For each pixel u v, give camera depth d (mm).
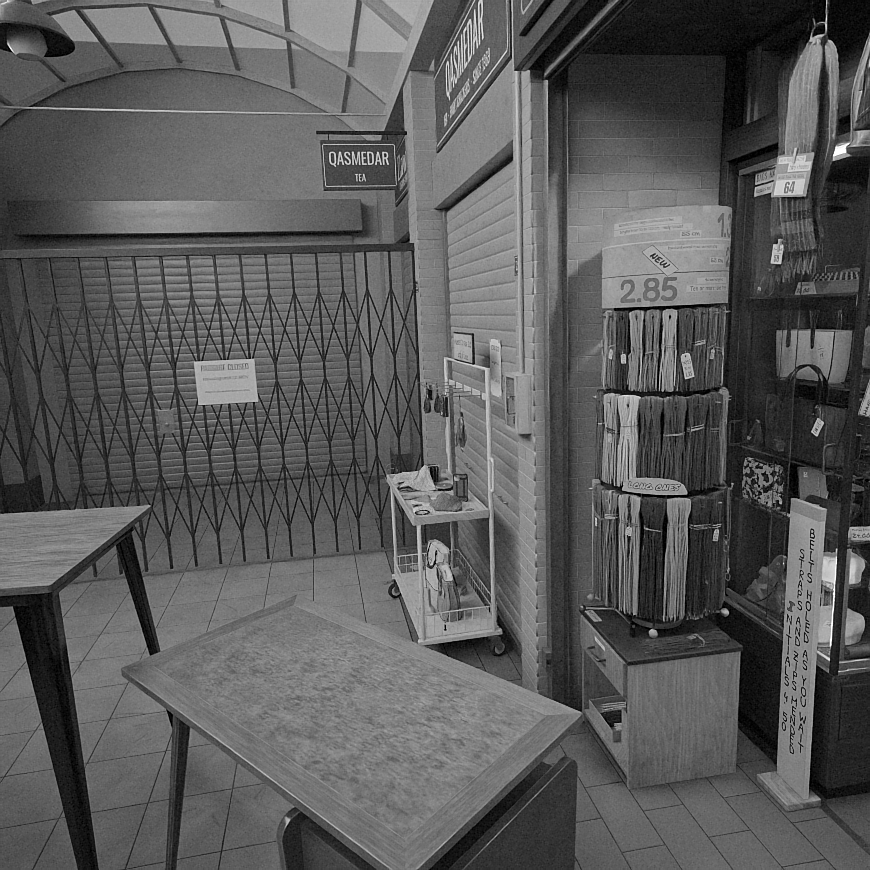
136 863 2269
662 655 2425
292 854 1559
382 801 1428
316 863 1547
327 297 6956
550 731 1636
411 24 4161
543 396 2691
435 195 4415
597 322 2675
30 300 6501
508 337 3257
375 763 1547
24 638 1958
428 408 3926
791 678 2396
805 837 2267
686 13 2177
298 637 2161
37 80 6003
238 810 2479
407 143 4649
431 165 4457
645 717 2457
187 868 2236
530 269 2601
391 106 5156
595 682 2885
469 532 4532
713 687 2487
